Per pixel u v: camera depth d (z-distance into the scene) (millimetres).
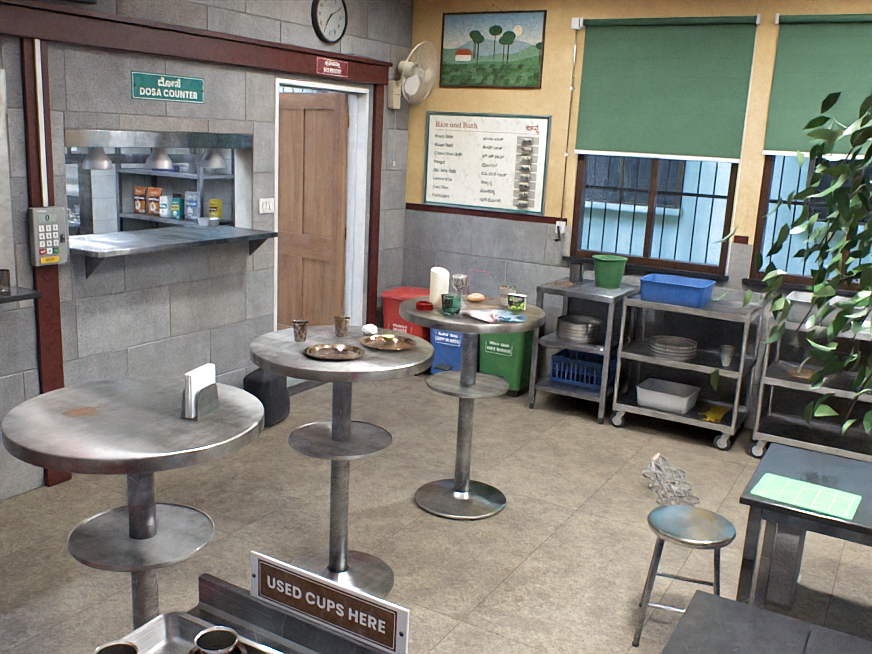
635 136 5608
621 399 5565
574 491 4433
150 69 4330
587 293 5375
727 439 5099
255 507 4058
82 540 2384
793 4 5009
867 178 1423
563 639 3105
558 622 3214
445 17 6175
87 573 3386
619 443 5178
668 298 5214
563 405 5870
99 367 4351
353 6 5686
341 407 3222
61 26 3805
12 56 3680
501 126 6097
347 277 6336
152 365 4658
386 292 6372
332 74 5525
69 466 2027
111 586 3302
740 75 5212
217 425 2286
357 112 6036
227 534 3775
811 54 4990
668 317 5723
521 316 3807
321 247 6389
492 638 3090
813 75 5002
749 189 5319
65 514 3881
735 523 4143
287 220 6594
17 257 3855
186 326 4834
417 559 3640
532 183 6050
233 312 5152
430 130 6401
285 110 6424
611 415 5470
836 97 1380
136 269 4458
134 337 4519
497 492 4311
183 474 4395
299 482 4372
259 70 5016
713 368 5050
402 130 6440
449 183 6396
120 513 2561
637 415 5732
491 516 4091
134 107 4283
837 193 1500
